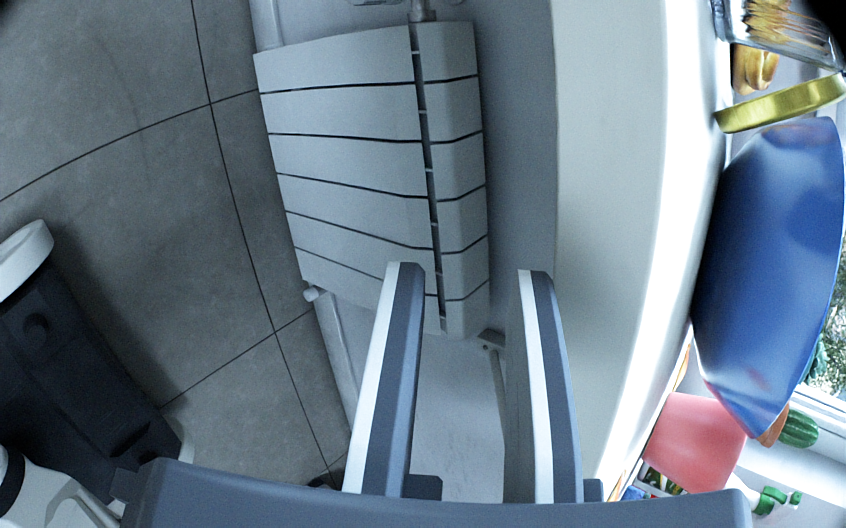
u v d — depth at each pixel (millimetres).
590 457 142
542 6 453
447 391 1017
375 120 580
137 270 820
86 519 334
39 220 561
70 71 565
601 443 135
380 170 624
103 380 645
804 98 95
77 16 522
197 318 967
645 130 81
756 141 208
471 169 594
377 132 589
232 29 782
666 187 87
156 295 871
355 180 671
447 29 472
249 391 1144
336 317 1177
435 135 543
